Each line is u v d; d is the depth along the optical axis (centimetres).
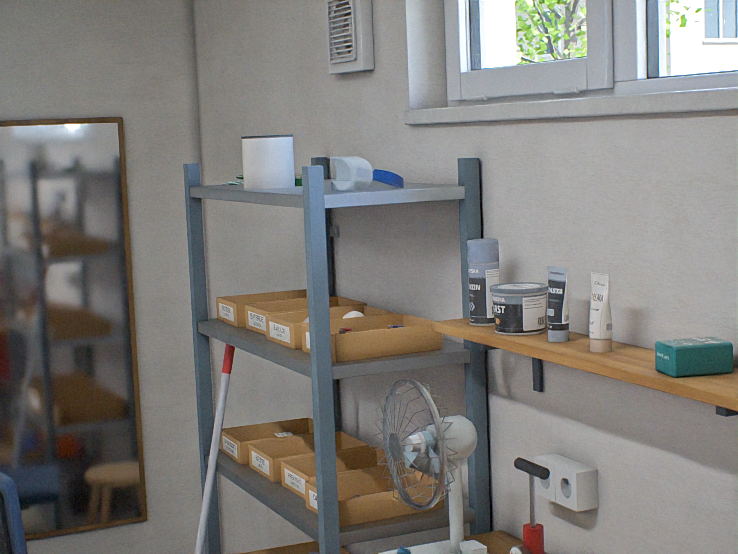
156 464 475.7
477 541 284.5
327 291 274.3
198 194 342.1
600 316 233.6
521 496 283.9
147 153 464.4
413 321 303.5
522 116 266.6
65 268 453.9
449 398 310.9
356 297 356.0
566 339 247.6
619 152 240.7
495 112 276.2
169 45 464.3
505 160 278.1
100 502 466.1
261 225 420.4
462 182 286.7
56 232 451.5
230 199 318.6
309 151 377.9
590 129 248.5
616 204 242.9
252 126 420.2
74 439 460.3
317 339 274.3
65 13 448.6
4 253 444.9
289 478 316.2
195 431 480.7
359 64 333.0
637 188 236.6
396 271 331.6
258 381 435.9
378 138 334.7
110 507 467.8
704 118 218.2
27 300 449.5
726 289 216.8
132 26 458.4
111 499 467.6
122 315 463.5
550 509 273.4
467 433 264.5
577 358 230.0
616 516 251.5
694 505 229.3
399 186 293.2
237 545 472.2
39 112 447.8
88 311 458.4
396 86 322.7
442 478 253.6
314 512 297.2
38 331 451.9
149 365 471.4
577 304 257.6
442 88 320.3
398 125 323.5
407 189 281.1
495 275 270.9
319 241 272.6
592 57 259.5
